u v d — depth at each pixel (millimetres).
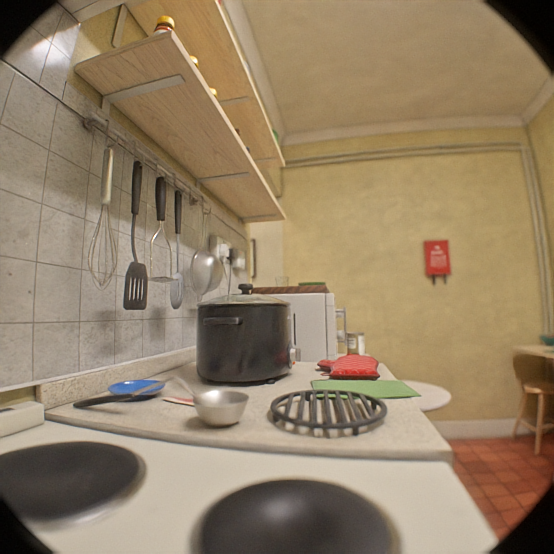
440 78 2008
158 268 824
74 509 214
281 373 700
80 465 291
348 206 2660
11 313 420
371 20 1572
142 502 248
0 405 394
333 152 2740
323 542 191
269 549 185
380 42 1731
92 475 273
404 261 2506
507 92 2061
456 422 2272
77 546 178
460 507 223
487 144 2431
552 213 2150
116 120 677
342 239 2643
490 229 2368
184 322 951
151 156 804
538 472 1538
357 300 2562
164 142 837
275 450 360
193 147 871
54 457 301
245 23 1596
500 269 2321
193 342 1003
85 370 559
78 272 557
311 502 240
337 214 2675
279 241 2772
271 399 554
